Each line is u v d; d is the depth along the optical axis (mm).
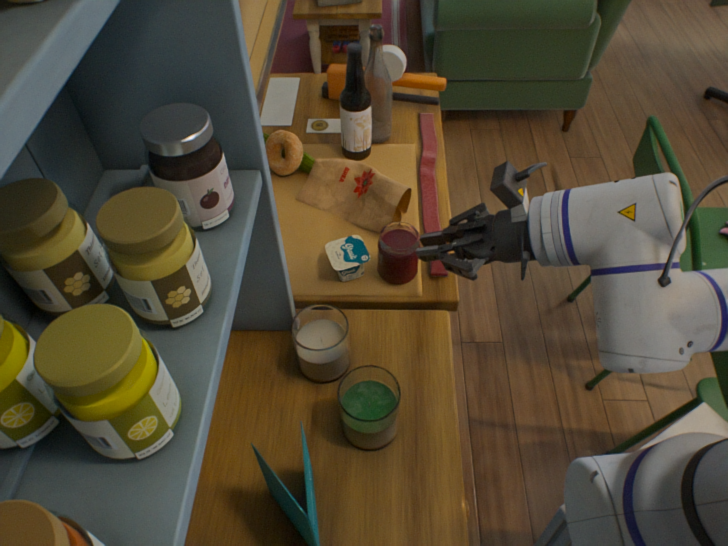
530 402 1799
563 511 893
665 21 3363
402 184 1023
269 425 795
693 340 674
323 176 1088
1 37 243
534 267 2159
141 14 522
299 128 1241
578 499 708
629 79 2974
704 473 505
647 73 3007
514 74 2426
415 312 916
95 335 375
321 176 1089
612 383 1836
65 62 253
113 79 573
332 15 2587
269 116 1269
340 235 1029
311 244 1015
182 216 462
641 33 3278
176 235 452
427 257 848
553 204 727
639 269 668
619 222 679
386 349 872
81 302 498
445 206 1073
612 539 622
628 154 2579
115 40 542
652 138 1452
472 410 1785
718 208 1692
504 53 2357
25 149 515
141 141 629
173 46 545
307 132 1230
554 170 2518
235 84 573
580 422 1752
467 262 787
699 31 3279
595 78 2986
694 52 3132
